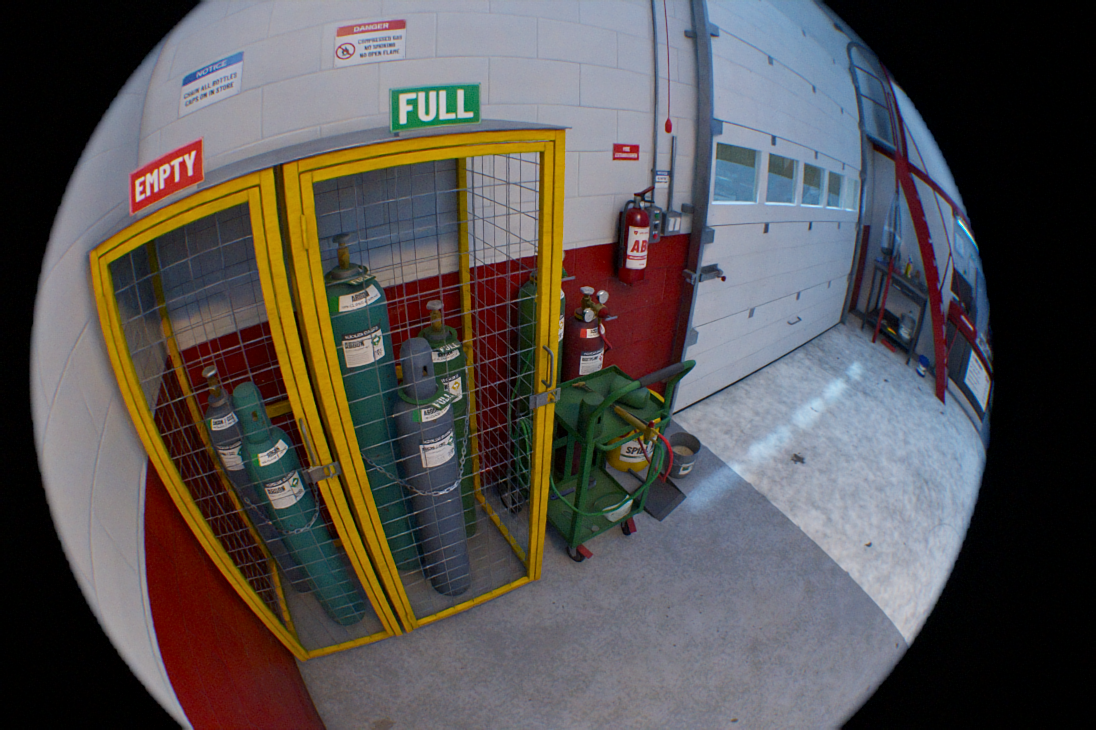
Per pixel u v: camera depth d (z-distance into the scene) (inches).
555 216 43.62
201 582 36.01
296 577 67.38
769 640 59.54
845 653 49.27
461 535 66.00
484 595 72.44
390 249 62.08
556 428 82.24
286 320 35.36
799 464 96.82
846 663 46.72
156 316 46.79
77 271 19.01
